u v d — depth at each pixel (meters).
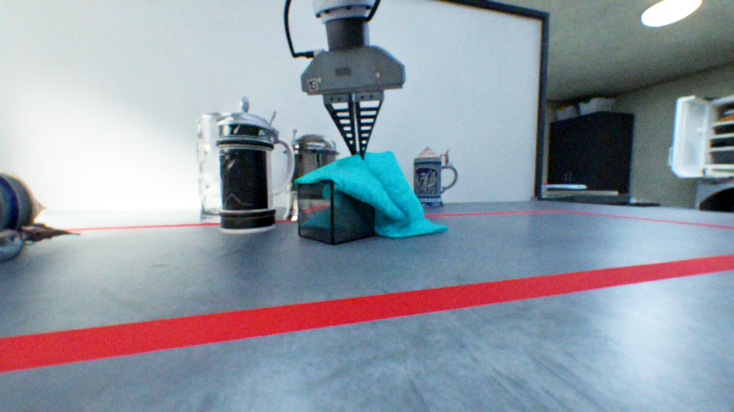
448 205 0.854
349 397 0.084
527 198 1.072
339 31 0.292
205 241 0.318
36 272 0.206
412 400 0.082
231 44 0.769
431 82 0.933
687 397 0.083
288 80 0.814
